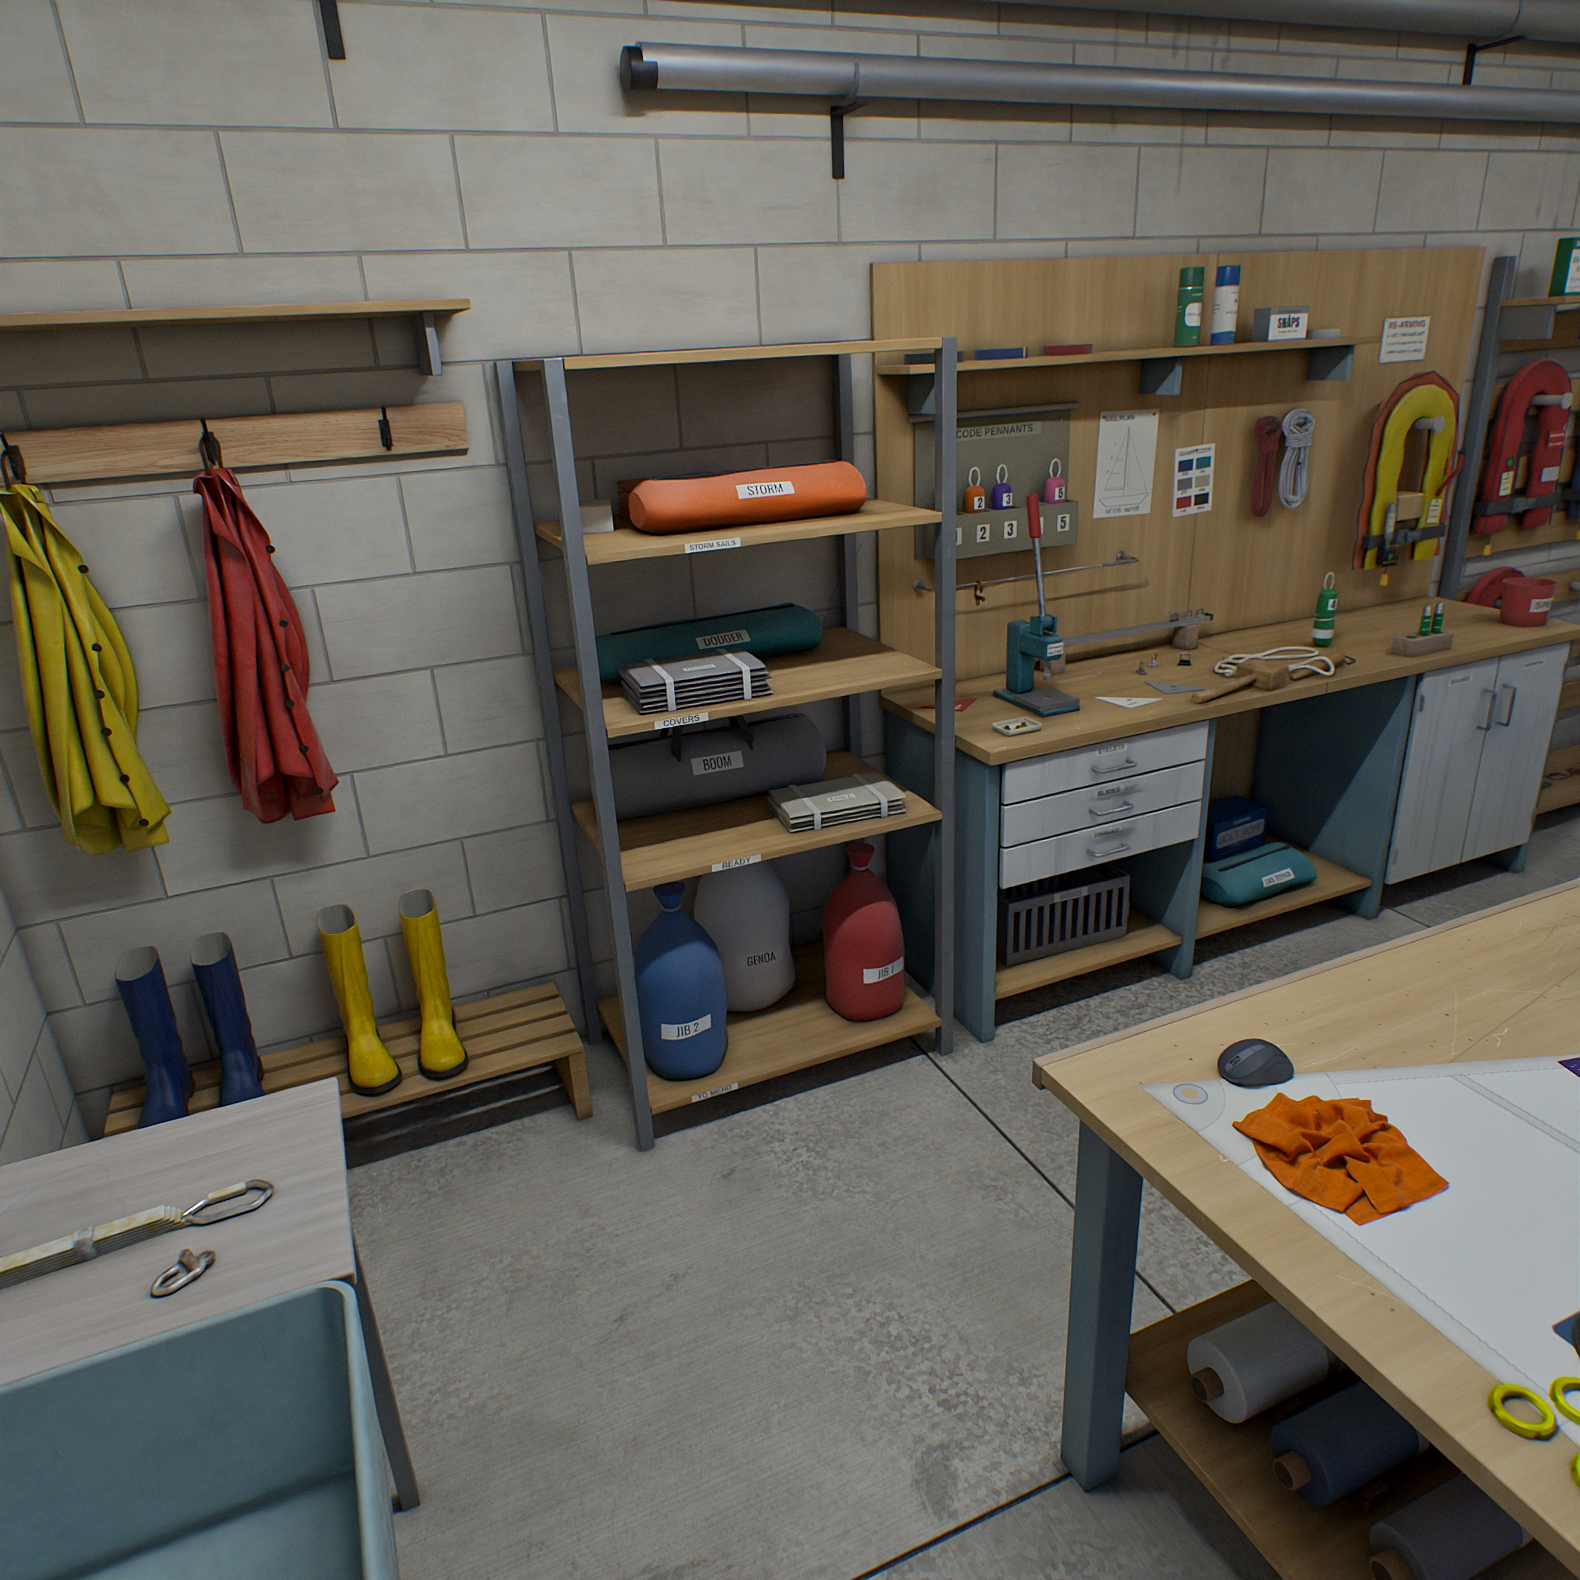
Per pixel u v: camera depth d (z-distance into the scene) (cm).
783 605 279.8
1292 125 312.2
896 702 309.3
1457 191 343.2
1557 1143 141.8
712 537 228.7
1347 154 322.7
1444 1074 155.7
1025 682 304.1
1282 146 313.1
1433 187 339.0
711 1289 228.5
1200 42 292.9
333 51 219.1
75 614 221.4
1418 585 389.9
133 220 215.6
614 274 253.6
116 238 215.5
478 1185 260.9
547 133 239.1
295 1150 148.3
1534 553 412.4
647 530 235.8
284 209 224.7
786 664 269.6
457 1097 292.7
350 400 240.5
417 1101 292.0
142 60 208.5
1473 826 357.2
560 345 253.9
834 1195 251.9
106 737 228.4
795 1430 197.8
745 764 278.6
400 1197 258.5
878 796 269.9
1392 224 337.3
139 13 206.1
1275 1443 162.7
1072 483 318.7
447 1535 183.2
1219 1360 169.2
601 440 264.4
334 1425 130.3
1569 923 192.0
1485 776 351.2
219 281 224.3
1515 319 356.1
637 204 250.8
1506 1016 167.8
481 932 292.8
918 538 303.6
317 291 231.6
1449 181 340.7
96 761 228.0
